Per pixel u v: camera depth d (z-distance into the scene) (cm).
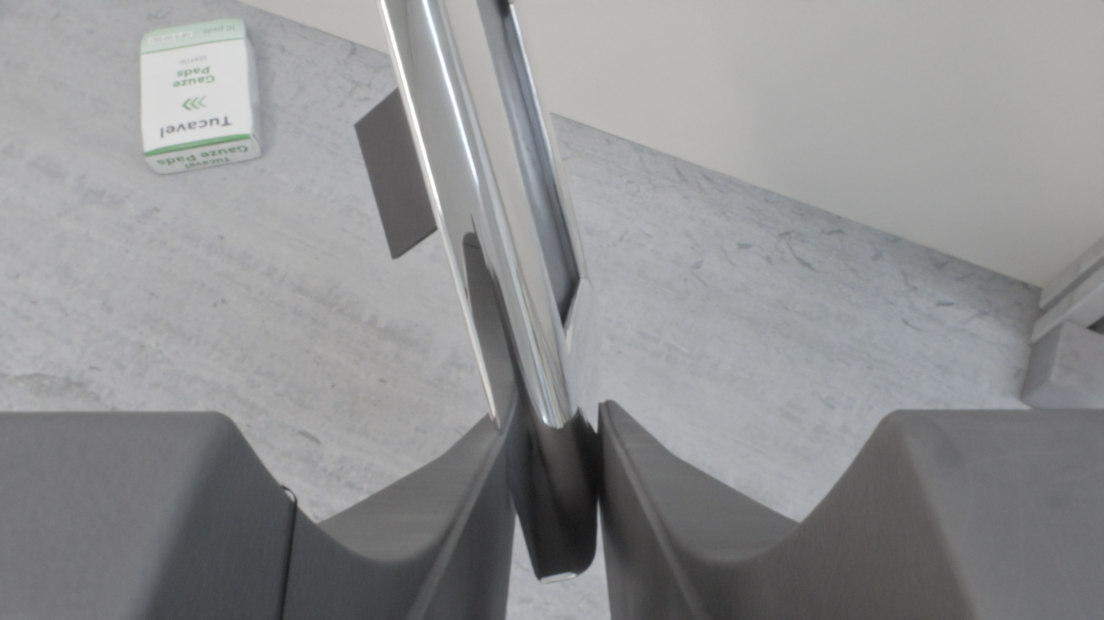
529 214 12.3
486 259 11.1
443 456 10.1
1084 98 39.4
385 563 5.2
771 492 46.8
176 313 51.8
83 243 53.9
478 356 11.3
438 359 50.3
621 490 10.2
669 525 7.5
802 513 46.3
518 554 45.5
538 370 11.4
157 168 55.3
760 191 55.2
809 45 43.6
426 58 10.8
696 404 49.0
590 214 54.5
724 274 52.6
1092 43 36.9
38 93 59.1
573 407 12.2
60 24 61.8
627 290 52.2
